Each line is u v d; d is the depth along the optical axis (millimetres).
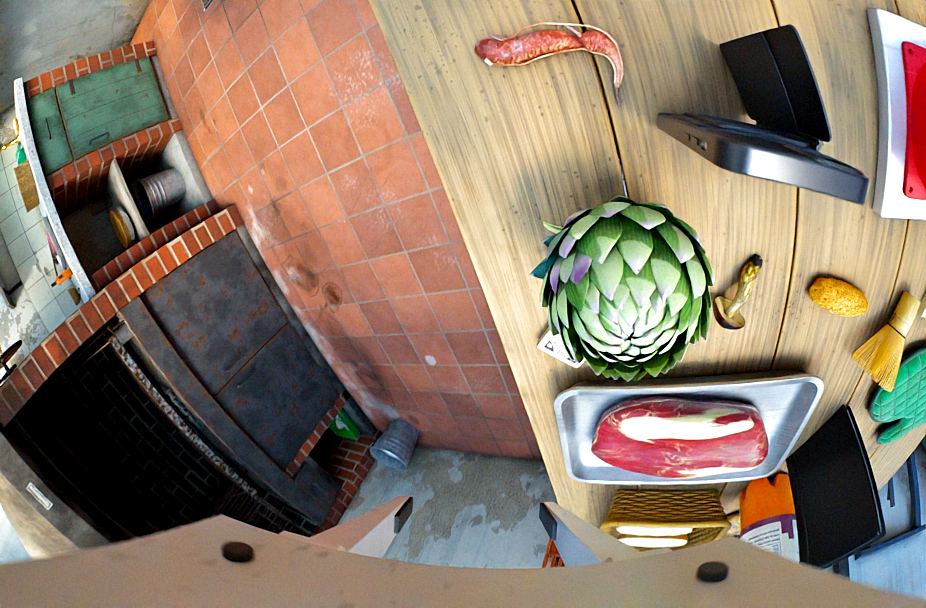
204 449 1282
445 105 246
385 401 2047
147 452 1374
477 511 1687
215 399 1348
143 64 1027
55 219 743
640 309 151
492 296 341
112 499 1068
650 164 217
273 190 1372
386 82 940
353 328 1723
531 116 230
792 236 192
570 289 170
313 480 1757
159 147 1338
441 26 207
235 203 1515
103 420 1163
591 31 172
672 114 168
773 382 238
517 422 1700
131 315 1009
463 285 1309
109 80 872
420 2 198
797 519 236
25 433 694
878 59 71
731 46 127
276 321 1732
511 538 1483
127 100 1002
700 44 152
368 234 1328
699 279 142
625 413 334
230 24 921
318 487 1777
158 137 1213
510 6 184
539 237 286
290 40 923
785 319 230
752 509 322
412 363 1710
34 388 560
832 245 176
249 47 974
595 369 188
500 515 1622
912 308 128
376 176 1160
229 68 1055
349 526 93
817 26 95
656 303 141
